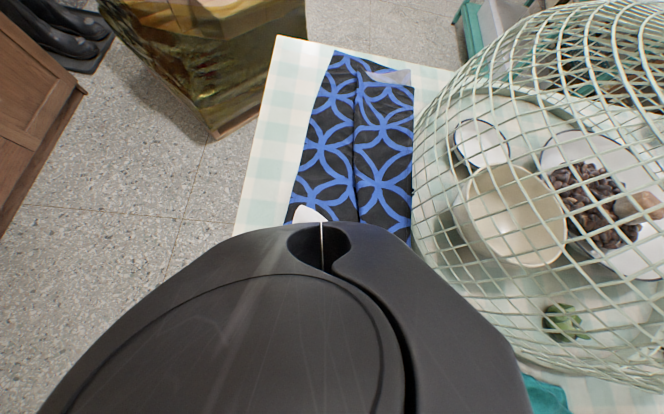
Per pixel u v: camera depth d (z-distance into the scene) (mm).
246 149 1077
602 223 261
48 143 913
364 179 246
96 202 894
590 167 292
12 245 803
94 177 923
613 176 122
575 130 298
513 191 255
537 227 241
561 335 237
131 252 857
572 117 354
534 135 340
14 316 741
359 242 66
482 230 259
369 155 264
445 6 1759
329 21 1476
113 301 798
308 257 95
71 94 978
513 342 220
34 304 760
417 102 322
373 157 264
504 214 265
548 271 141
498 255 198
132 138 1003
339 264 52
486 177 250
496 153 298
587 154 316
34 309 755
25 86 806
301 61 311
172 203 940
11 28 749
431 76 345
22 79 796
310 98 292
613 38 146
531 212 248
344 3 1564
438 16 1699
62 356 729
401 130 268
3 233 807
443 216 267
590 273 275
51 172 902
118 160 961
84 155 945
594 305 262
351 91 302
